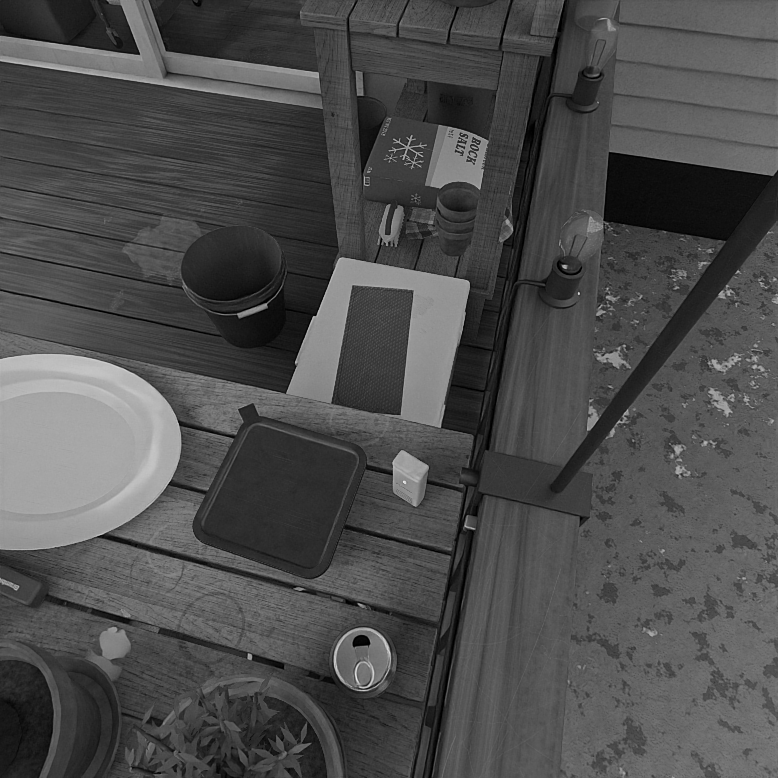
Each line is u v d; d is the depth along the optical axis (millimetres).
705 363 2093
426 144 1680
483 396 1521
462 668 451
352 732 600
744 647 1608
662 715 1525
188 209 2029
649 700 1543
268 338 1705
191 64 2380
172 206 2038
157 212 2023
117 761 588
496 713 435
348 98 1133
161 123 2282
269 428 730
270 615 659
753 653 1600
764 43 1746
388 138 1691
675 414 1986
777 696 1545
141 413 775
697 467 1885
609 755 1481
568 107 817
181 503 729
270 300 1530
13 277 1874
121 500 711
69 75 2459
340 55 1061
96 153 2191
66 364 811
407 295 1330
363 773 581
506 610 473
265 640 646
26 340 862
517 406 570
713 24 1730
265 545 654
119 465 750
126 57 2384
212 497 681
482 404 1480
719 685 1560
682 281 2293
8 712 500
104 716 604
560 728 430
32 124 2287
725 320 2192
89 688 618
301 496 684
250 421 732
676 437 1941
